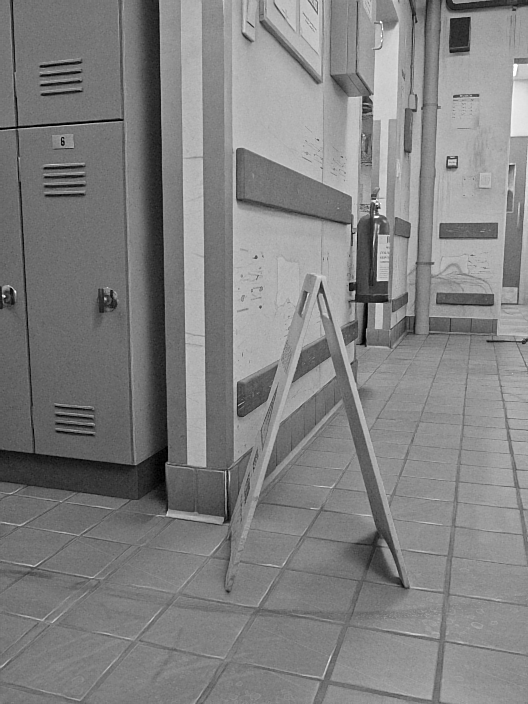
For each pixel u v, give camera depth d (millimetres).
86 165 1559
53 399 1691
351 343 3049
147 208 1649
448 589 1252
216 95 1417
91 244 1587
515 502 1686
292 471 1928
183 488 1581
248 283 1633
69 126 1557
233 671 1000
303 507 1655
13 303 1682
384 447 2168
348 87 2526
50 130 1575
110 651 1048
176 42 1426
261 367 1769
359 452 1395
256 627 1123
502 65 4829
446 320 5229
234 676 988
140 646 1064
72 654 1039
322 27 2156
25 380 1709
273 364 1823
